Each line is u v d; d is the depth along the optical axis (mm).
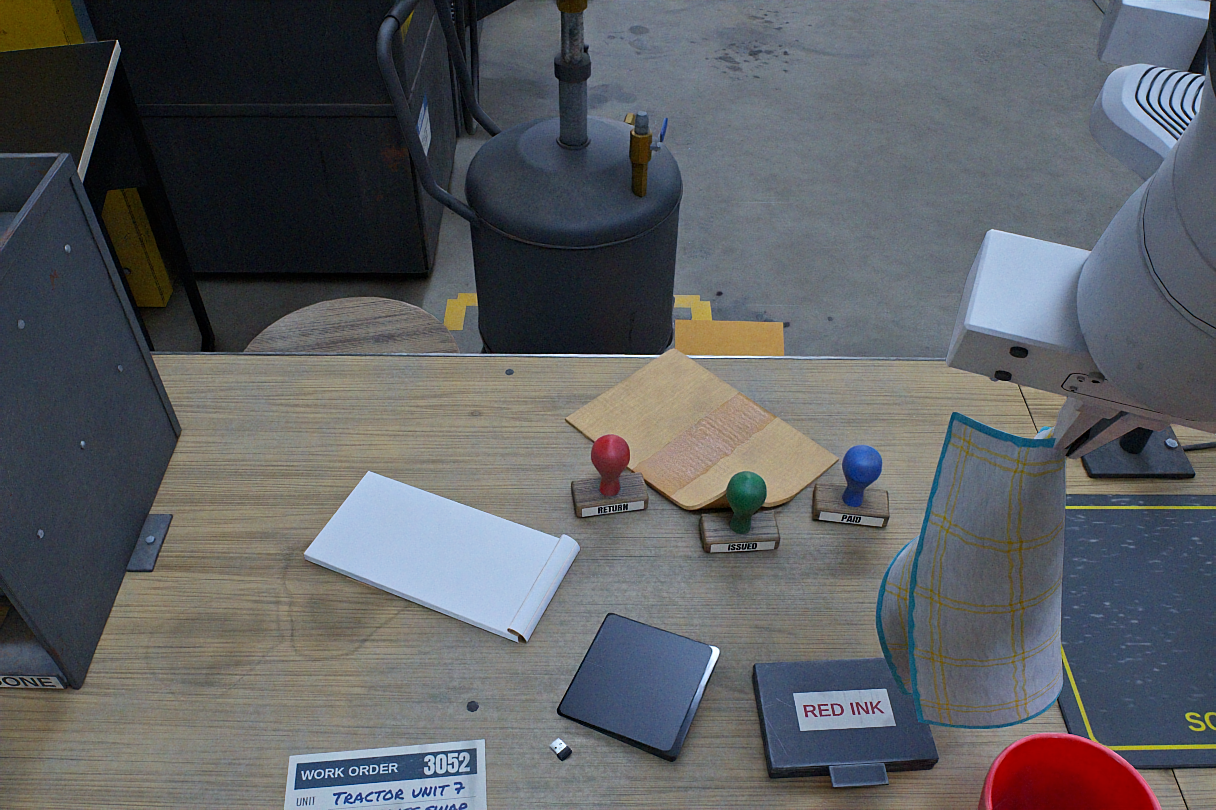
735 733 740
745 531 845
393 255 2520
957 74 3489
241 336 2474
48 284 707
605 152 1893
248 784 707
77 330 749
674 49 3585
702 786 711
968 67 3529
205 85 2190
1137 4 344
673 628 803
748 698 760
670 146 3119
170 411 915
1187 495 901
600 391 991
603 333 1992
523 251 1865
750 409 969
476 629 799
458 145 3109
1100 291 300
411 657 781
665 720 734
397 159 2326
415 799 699
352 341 1481
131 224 2363
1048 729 744
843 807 701
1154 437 945
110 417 802
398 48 2146
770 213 2872
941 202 2926
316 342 1478
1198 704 754
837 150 3118
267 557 845
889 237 2799
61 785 703
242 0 2055
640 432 946
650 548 858
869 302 2597
